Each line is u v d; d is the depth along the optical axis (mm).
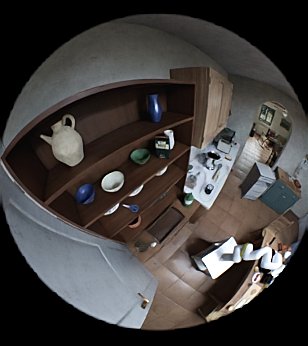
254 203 1668
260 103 1005
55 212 228
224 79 510
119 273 557
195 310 455
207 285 809
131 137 392
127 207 725
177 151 700
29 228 149
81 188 464
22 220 127
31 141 191
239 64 508
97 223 562
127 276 609
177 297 737
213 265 676
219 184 1198
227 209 1747
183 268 1125
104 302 163
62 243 320
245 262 882
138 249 768
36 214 248
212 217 1698
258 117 3672
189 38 296
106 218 662
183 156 854
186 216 971
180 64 508
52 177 271
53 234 301
